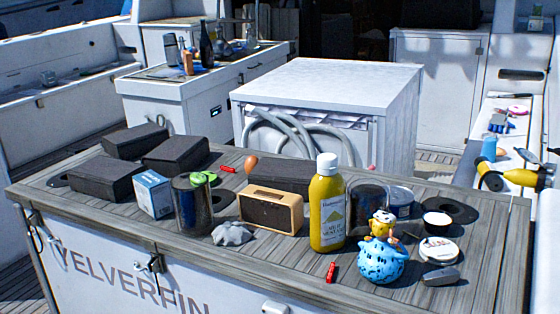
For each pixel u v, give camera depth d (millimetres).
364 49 6506
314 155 1590
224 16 4205
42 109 3481
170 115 2608
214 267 877
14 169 3343
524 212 950
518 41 2659
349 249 873
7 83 3495
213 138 2845
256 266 842
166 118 2634
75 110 3747
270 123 1691
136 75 2777
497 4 2692
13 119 3289
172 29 3959
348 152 1561
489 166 1756
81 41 4021
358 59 5945
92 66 4169
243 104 1716
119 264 1082
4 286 2100
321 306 773
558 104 1535
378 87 1666
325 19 4745
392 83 1704
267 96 1646
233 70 2884
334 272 813
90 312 1270
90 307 1257
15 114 3296
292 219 902
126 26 4195
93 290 1205
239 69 2942
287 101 1614
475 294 741
